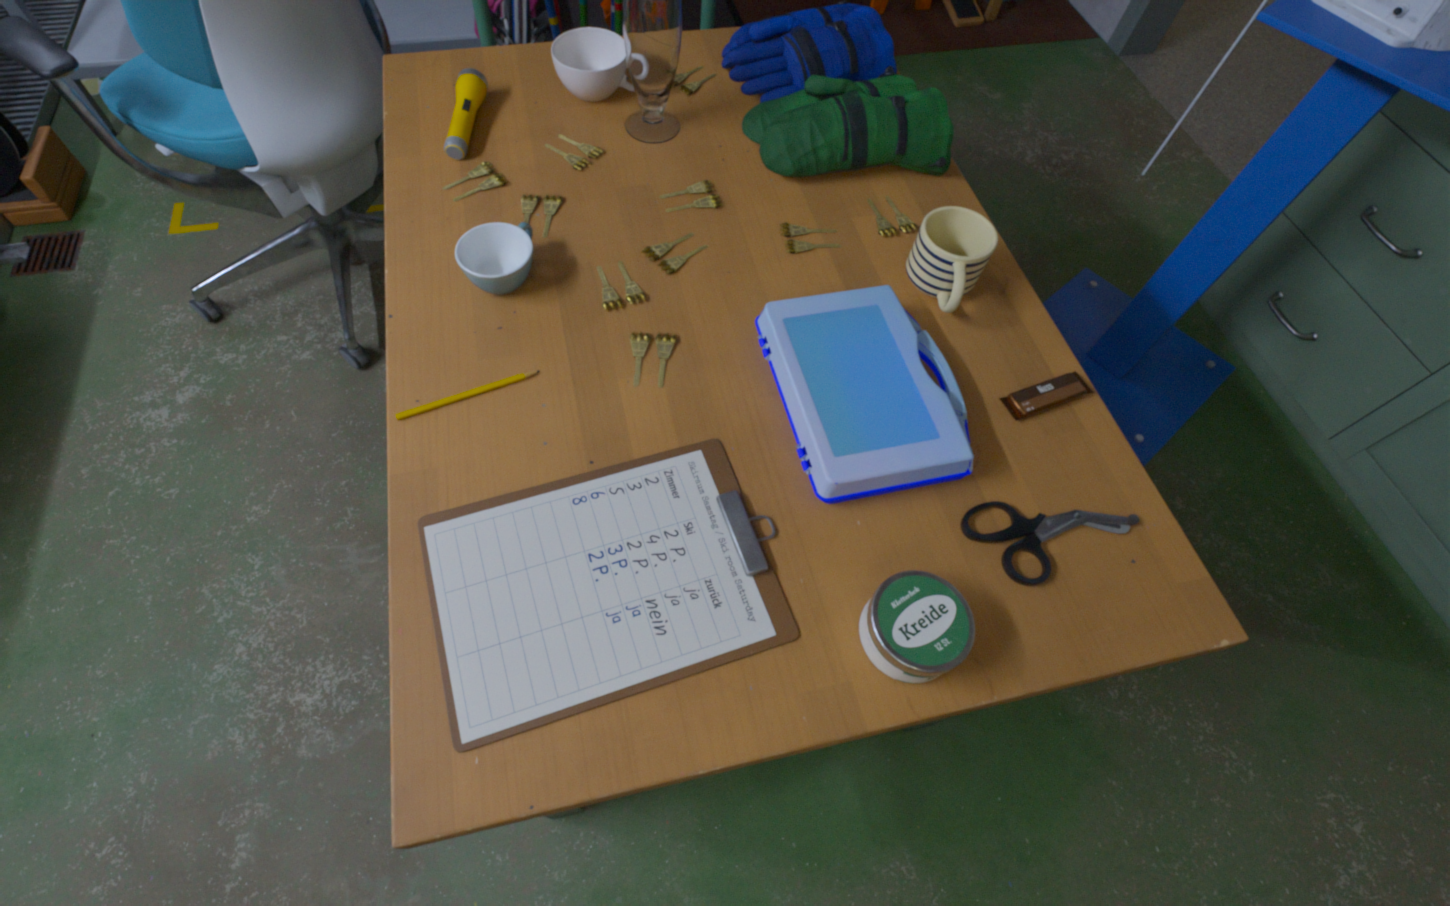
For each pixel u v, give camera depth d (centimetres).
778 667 66.0
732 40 113.3
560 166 100.2
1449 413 142.9
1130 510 76.2
